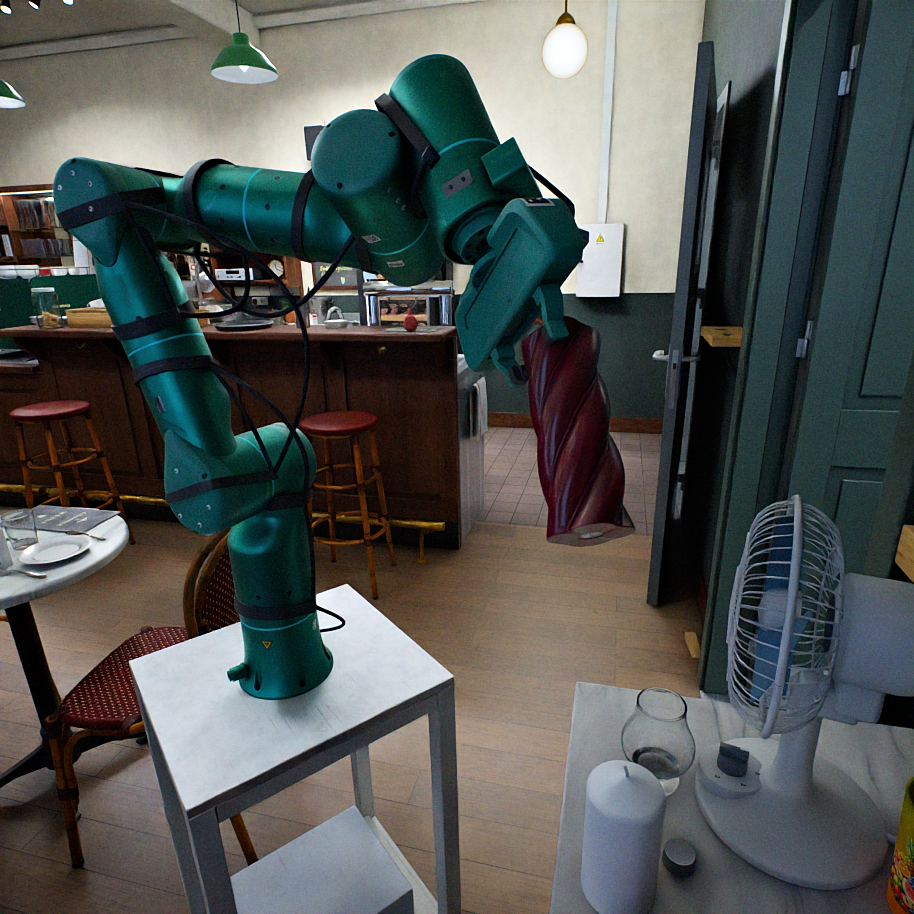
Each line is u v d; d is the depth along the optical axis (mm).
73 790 1471
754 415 1770
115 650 1649
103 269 795
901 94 1414
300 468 934
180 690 1014
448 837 1136
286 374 3097
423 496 3145
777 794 647
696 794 688
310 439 2585
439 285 2895
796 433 1727
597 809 539
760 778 669
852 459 1696
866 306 1578
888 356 1596
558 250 509
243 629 989
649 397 5001
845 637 546
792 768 637
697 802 682
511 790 1746
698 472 2954
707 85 1975
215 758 874
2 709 2111
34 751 1781
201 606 1280
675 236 4572
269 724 936
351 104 4834
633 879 545
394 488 3158
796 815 629
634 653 2327
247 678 1013
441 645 2403
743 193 2263
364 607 1242
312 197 744
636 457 4515
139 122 5313
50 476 3717
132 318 802
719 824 642
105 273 795
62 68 5327
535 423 575
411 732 1968
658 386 4955
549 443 541
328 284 5351
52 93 5424
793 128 1526
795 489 1759
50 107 5472
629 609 2613
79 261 4601
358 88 4783
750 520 1872
